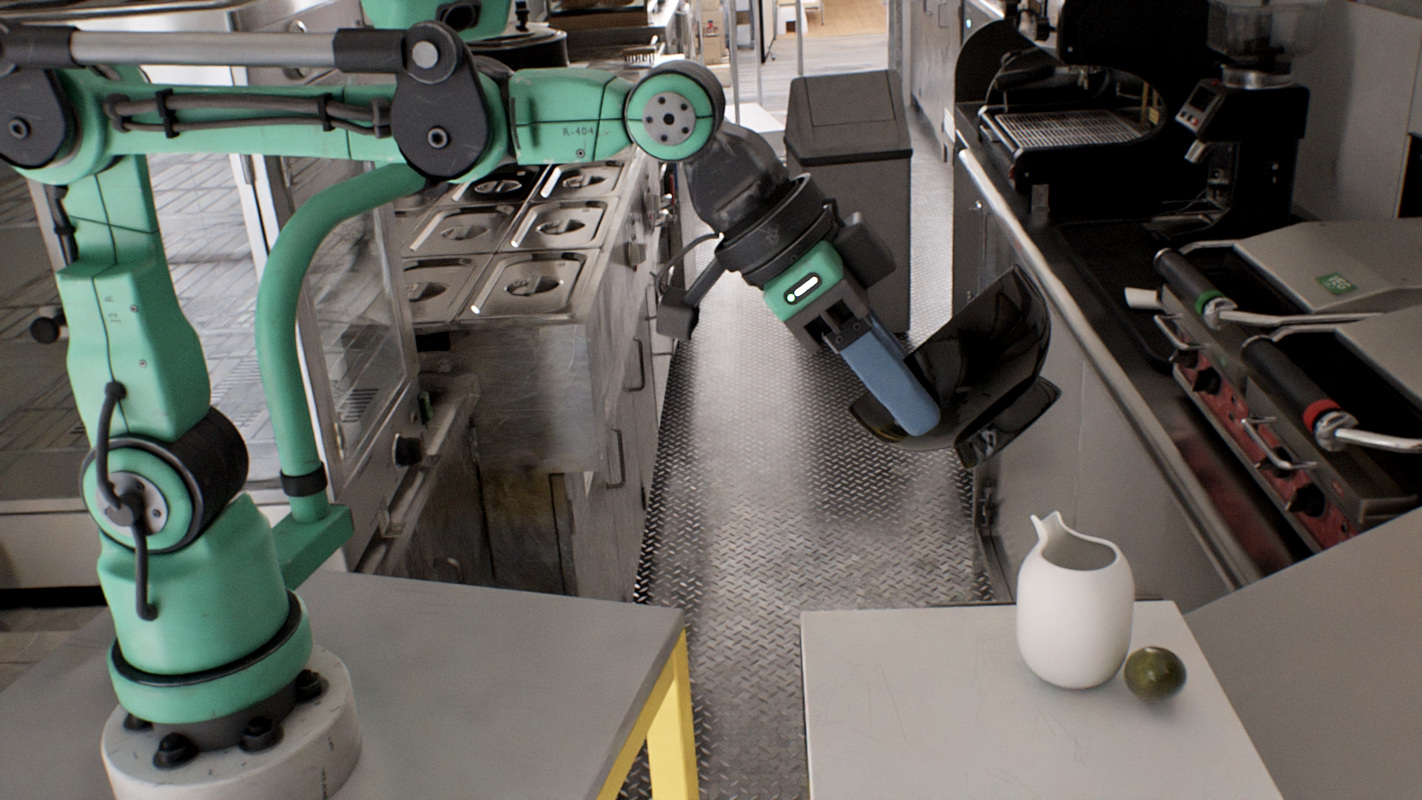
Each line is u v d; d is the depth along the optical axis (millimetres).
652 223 2811
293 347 829
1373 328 1139
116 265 646
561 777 744
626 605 909
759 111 6538
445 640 884
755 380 3909
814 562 2902
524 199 2408
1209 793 746
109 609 953
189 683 686
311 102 567
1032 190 2247
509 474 1866
